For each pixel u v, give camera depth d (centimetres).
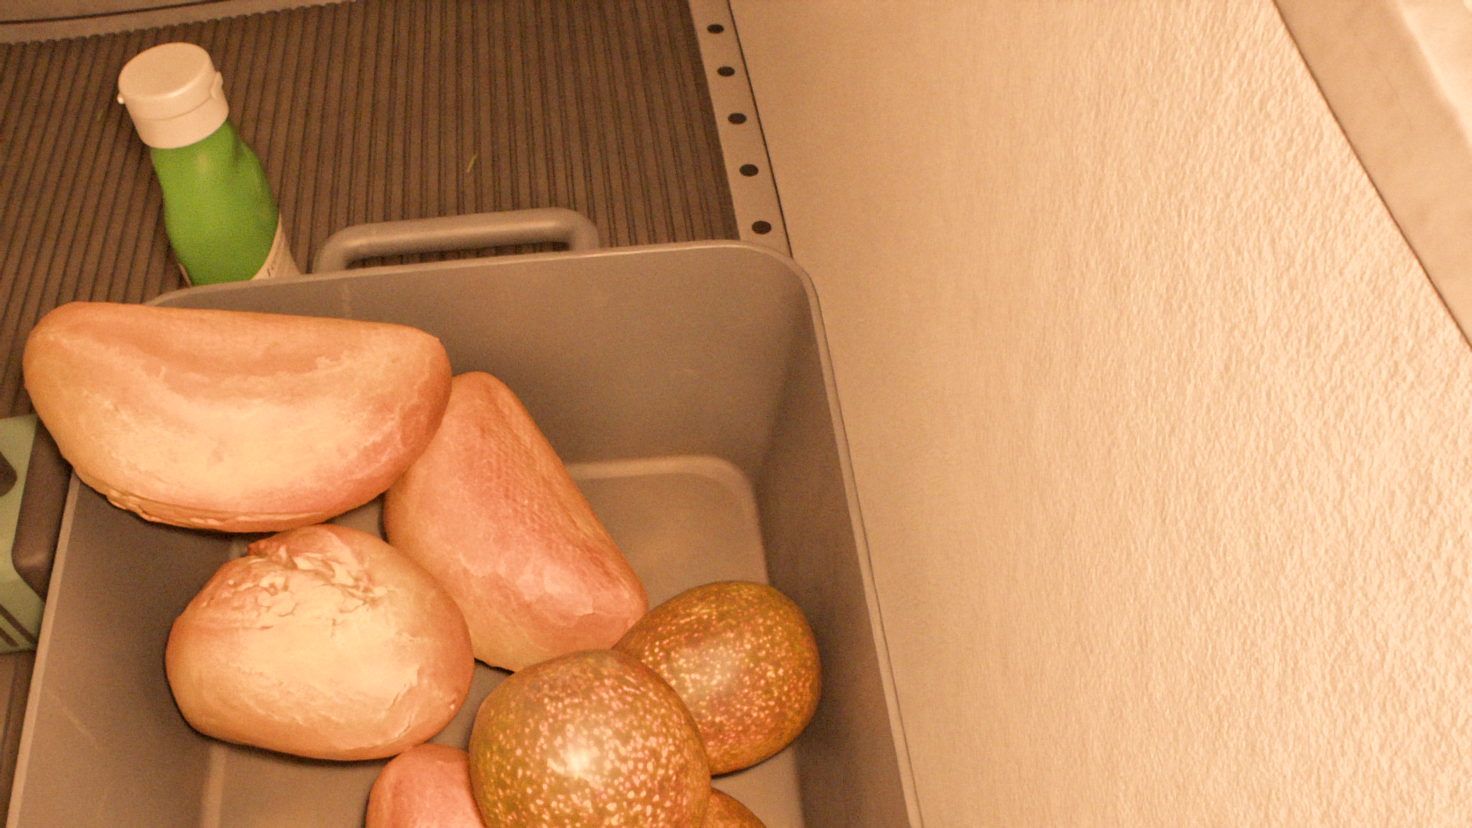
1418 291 14.6
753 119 64.6
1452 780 14.8
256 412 35.5
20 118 70.1
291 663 36.3
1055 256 26.5
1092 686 27.1
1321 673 17.8
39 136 68.8
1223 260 19.2
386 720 36.9
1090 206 24.2
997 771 34.5
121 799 40.4
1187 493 21.7
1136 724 24.9
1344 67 15.5
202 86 41.1
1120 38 21.7
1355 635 16.8
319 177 65.2
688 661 38.2
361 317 45.5
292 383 36.1
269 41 71.9
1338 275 16.1
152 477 35.9
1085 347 25.5
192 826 45.6
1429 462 14.7
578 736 29.9
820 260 52.5
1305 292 17.0
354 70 69.7
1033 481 29.6
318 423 36.5
